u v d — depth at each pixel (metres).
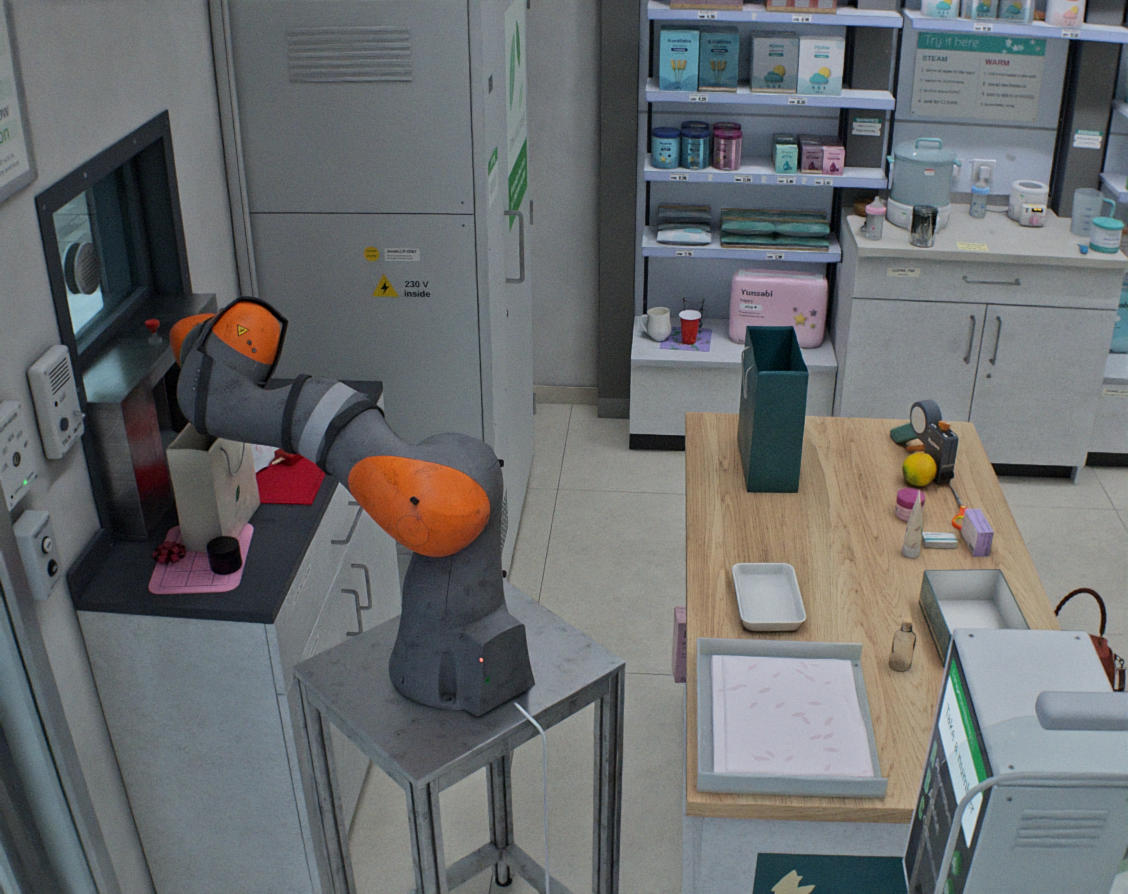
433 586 1.994
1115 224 3.907
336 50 2.817
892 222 4.153
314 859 2.522
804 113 4.284
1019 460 4.303
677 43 3.985
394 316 3.144
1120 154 4.237
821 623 2.226
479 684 1.993
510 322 3.547
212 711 2.335
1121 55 4.057
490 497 1.919
